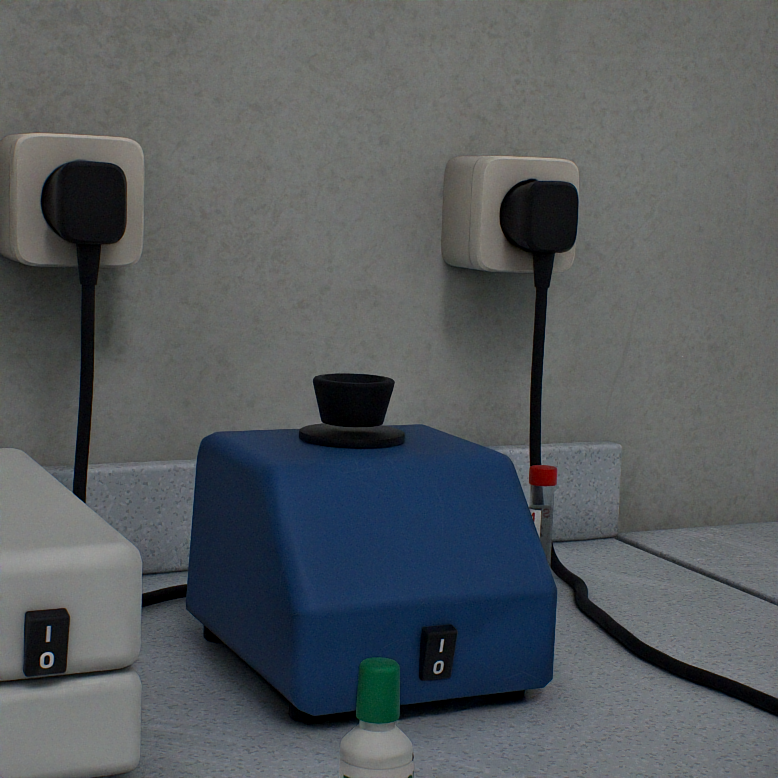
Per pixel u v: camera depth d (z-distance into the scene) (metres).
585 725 0.611
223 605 0.659
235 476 0.641
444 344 0.903
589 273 0.939
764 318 1.002
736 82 0.966
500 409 0.925
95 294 0.809
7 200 0.753
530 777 0.555
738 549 0.926
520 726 0.607
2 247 0.771
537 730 0.604
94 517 0.551
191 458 0.845
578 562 0.878
